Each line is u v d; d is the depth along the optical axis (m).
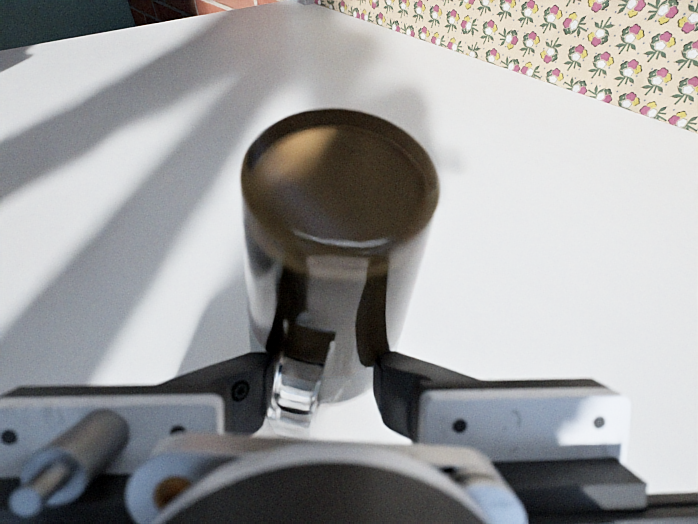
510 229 0.341
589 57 0.529
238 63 0.582
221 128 0.444
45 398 0.070
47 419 0.066
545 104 0.527
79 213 0.331
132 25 1.741
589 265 0.314
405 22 0.704
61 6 1.536
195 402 0.069
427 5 0.658
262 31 0.692
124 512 0.061
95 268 0.289
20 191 0.349
